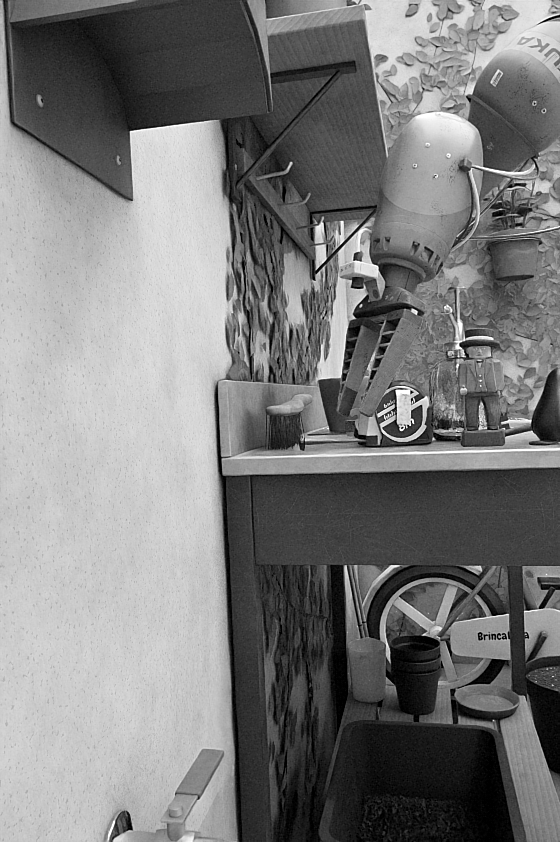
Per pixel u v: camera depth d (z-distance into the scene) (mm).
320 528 824
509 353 2243
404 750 1204
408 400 879
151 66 563
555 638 1900
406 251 877
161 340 672
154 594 632
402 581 2018
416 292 2293
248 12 515
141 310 626
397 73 2282
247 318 1005
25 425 438
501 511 782
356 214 1618
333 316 1922
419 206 875
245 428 899
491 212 2233
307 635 1386
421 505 799
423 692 1516
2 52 429
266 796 857
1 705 404
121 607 564
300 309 1445
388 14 2281
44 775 445
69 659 481
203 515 777
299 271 1450
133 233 615
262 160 916
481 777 1173
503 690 1591
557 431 797
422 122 891
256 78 567
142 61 559
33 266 454
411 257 880
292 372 1300
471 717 1507
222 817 804
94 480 526
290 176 1322
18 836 415
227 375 892
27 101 447
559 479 768
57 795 459
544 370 2221
